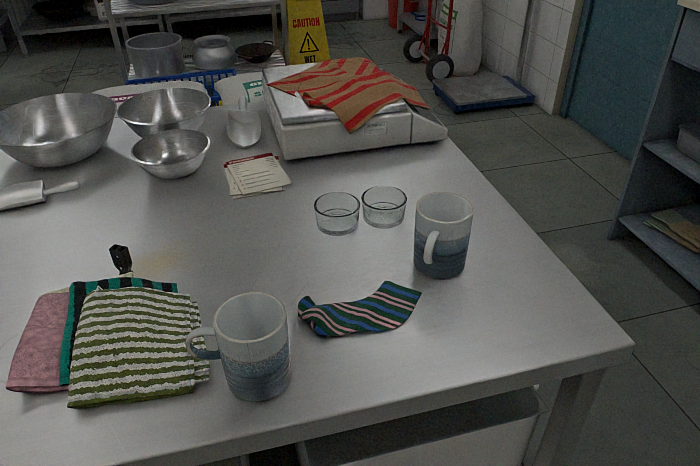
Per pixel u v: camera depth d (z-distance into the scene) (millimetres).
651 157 2115
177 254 914
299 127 1107
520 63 3453
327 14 4923
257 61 3559
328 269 879
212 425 650
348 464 841
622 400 1678
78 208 1030
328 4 4875
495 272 868
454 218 872
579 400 823
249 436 643
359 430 1144
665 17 2469
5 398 683
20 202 1013
